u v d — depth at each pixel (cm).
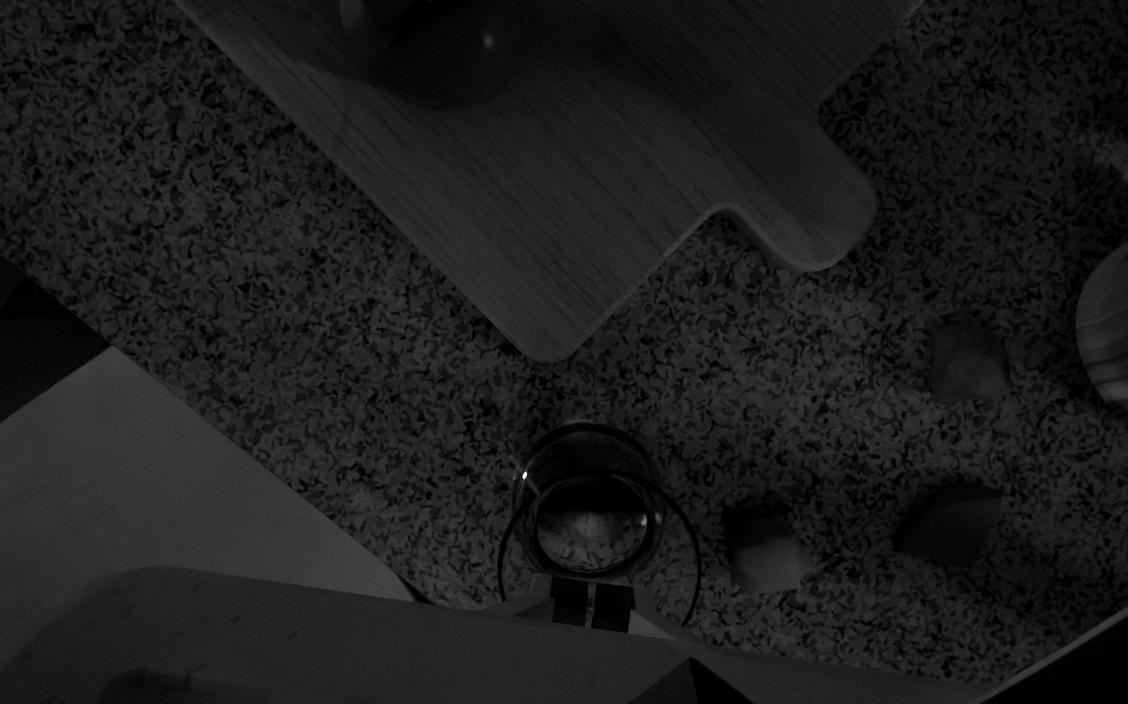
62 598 12.9
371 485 31.6
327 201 31.0
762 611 31.6
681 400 31.2
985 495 30.4
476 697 11.3
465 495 31.5
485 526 31.6
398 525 31.6
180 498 49.2
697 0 28.6
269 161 30.9
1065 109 30.3
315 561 49.3
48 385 122.8
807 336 31.0
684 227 29.0
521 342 29.3
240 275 31.2
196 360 31.4
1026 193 30.5
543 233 29.1
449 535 31.6
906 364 31.0
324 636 12.6
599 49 28.7
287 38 28.9
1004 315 30.8
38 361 122.6
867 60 30.4
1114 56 30.2
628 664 12.9
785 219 29.0
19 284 122.0
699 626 31.7
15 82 30.9
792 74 28.7
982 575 31.4
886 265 30.8
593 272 29.2
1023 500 31.2
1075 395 30.9
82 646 11.4
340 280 31.1
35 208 31.1
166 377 31.4
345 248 31.1
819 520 31.4
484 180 29.0
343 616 13.4
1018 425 31.0
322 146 29.1
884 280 30.8
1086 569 31.3
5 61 30.8
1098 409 31.0
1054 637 31.5
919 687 13.3
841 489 31.3
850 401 31.1
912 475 31.2
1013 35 30.2
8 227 31.2
